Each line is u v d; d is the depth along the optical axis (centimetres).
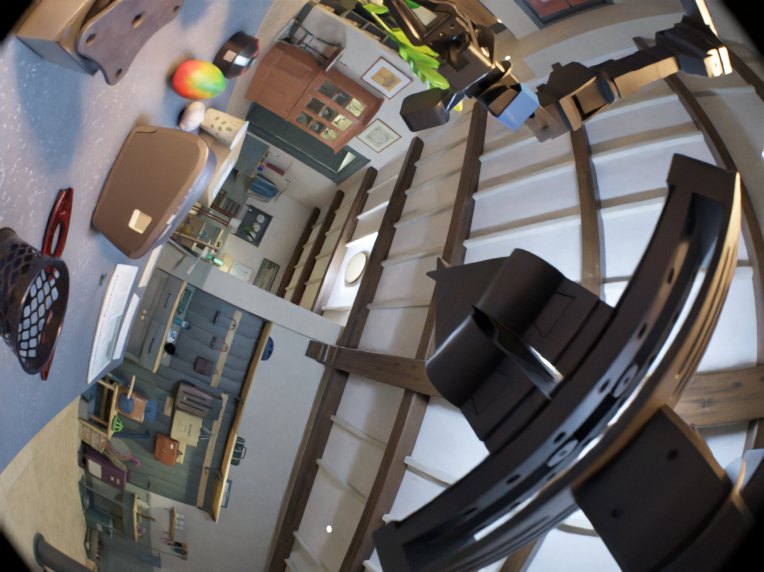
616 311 5.0
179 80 25.6
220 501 232.8
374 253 370.2
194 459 247.4
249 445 290.0
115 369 211.6
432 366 7.9
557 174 209.5
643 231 132.2
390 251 379.4
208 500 243.7
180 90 27.0
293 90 341.8
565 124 22.8
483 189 282.8
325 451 302.7
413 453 212.2
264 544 268.5
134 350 201.8
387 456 208.3
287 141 545.0
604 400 6.0
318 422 307.0
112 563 92.2
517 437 5.6
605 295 143.6
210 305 284.5
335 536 222.1
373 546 182.8
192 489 236.1
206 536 227.0
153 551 168.7
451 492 6.4
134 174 27.7
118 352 66.4
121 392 196.5
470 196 281.4
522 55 246.1
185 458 241.4
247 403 297.1
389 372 237.4
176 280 232.5
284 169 626.0
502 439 5.9
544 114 22.1
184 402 239.3
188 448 246.3
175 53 22.4
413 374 215.1
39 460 52.3
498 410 6.3
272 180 683.3
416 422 218.0
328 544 221.9
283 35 269.8
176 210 32.2
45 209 13.4
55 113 8.2
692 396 62.0
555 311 6.3
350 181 608.9
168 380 247.6
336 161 605.6
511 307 6.8
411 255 326.7
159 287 222.1
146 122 28.7
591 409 5.1
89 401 169.7
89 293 33.9
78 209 21.3
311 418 338.7
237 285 294.5
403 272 335.9
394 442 210.3
